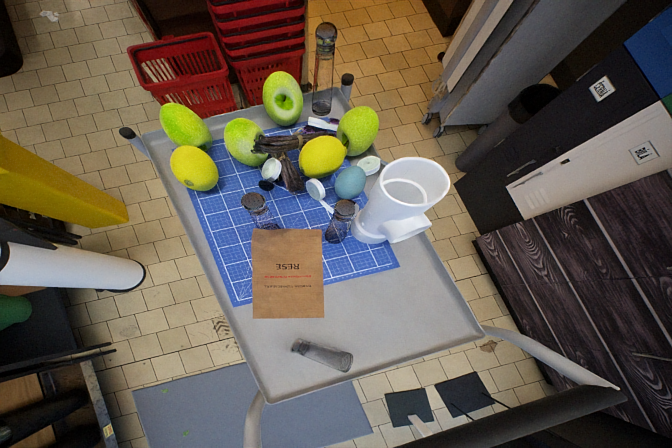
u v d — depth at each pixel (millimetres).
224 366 1158
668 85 538
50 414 824
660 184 557
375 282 335
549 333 995
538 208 907
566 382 1015
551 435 999
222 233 337
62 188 897
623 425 961
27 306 985
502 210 1086
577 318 862
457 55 968
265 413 1130
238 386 1143
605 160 683
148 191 1264
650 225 599
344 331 325
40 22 1381
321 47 269
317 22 1416
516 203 979
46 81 1334
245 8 764
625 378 796
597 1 732
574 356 933
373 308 330
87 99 1325
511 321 1212
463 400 1151
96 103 1323
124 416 1122
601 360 844
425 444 195
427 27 1425
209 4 763
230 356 1165
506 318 1213
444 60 1065
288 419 1129
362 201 347
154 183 1270
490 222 1174
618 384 824
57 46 1364
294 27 851
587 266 765
